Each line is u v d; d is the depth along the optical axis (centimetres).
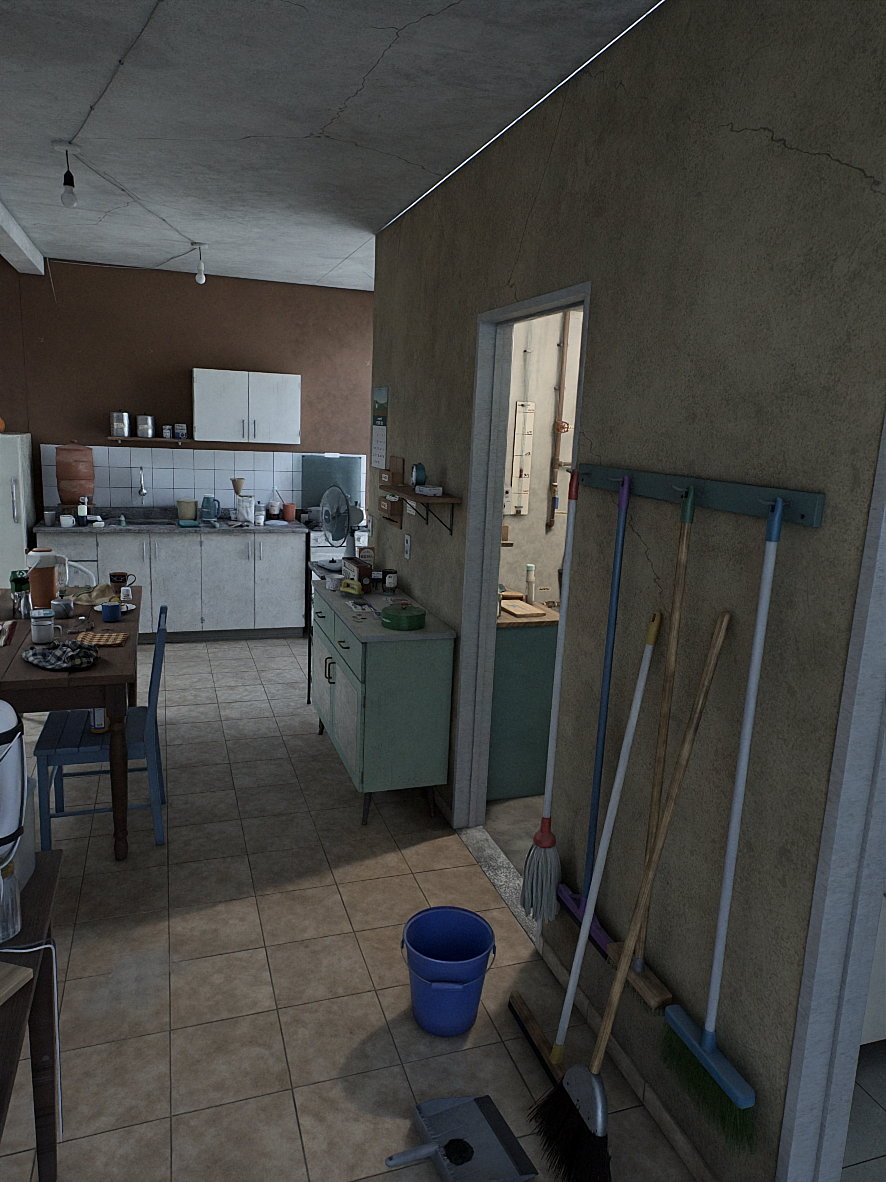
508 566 508.1
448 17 208.5
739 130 171.8
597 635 231.4
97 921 279.1
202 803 364.7
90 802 361.5
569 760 249.3
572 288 240.3
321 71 244.1
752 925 173.1
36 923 151.6
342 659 368.0
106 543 576.7
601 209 224.7
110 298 596.7
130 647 329.6
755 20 167.1
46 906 156.7
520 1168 193.7
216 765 404.2
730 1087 169.9
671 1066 189.0
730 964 180.3
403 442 411.8
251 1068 219.9
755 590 169.5
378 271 450.4
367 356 663.8
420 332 381.1
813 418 153.7
